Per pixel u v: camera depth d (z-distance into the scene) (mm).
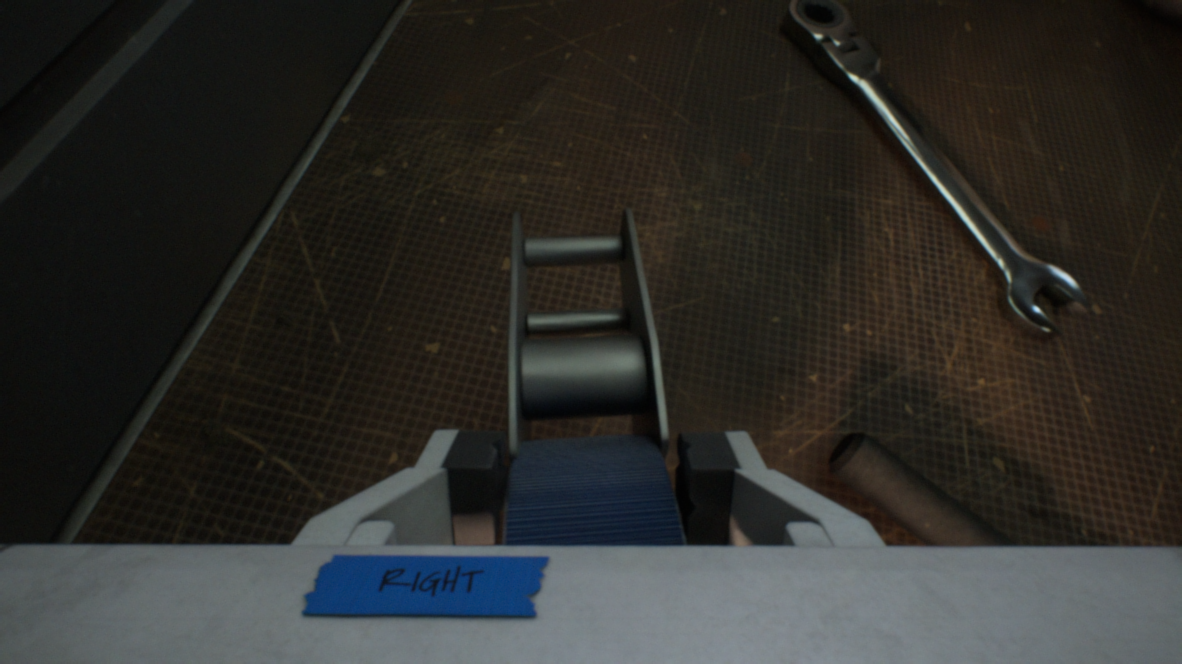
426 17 373
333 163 309
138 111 206
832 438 257
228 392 245
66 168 185
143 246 221
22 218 176
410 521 97
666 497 112
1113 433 270
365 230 290
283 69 278
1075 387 280
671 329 277
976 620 61
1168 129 380
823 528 87
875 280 301
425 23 370
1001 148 358
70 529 216
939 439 261
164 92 215
